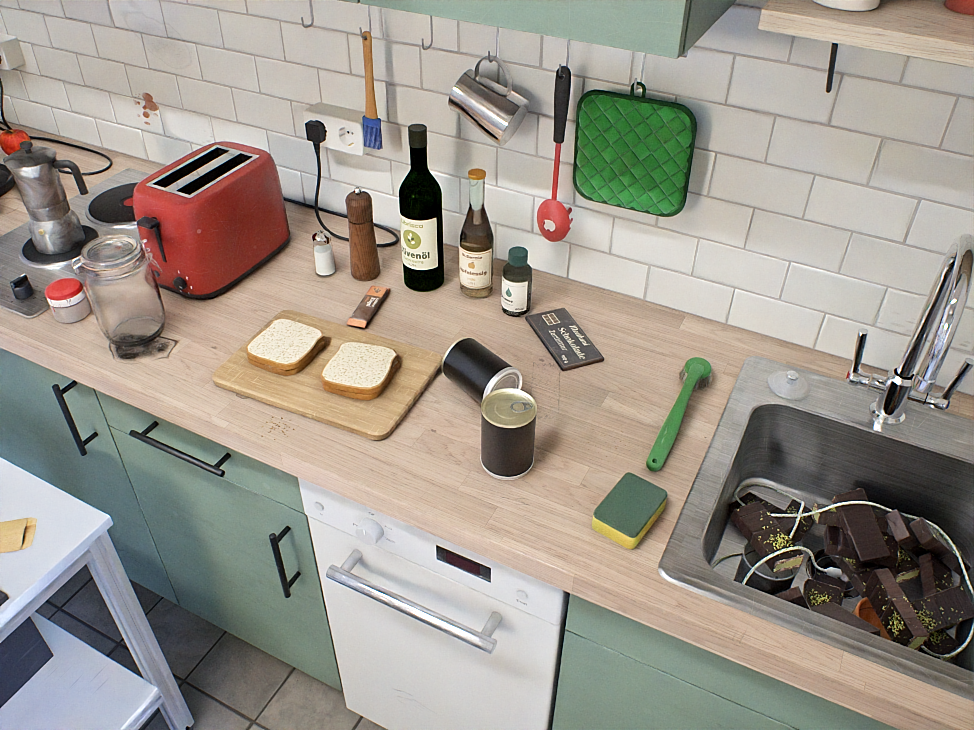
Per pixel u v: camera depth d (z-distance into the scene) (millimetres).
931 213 1170
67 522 1322
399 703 1576
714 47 1179
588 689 1241
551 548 1059
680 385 1312
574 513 1105
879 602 1066
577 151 1312
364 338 1368
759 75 1173
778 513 1261
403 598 1233
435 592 1270
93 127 1930
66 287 1392
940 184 1142
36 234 1534
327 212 1721
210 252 1423
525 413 1105
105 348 1363
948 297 945
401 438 1210
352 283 1522
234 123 1709
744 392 1297
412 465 1169
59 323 1415
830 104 1150
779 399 1286
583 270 1514
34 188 1479
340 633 1515
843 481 1303
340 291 1501
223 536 1525
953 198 1145
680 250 1397
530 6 933
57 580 1288
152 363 1335
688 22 883
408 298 1487
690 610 989
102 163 1895
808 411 1269
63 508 1345
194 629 1975
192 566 1679
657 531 1083
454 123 1460
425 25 1374
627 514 1064
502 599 1186
